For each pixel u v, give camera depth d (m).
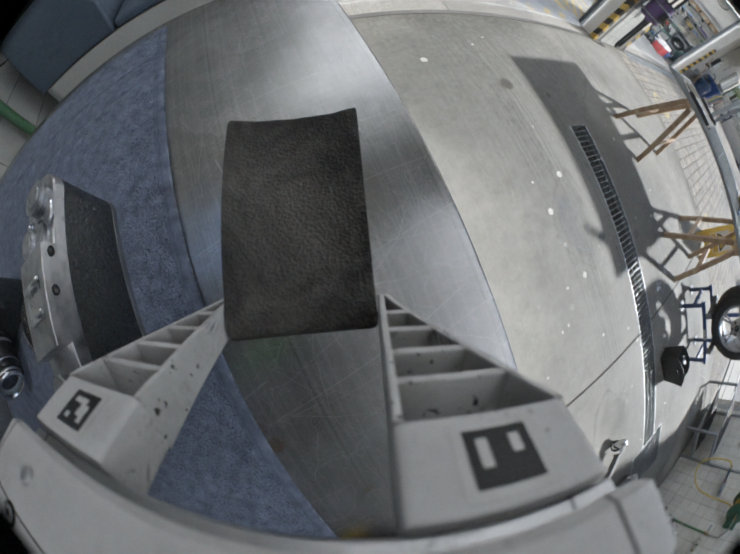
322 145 0.118
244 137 0.111
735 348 0.891
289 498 0.143
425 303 0.171
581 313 1.227
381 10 1.200
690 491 0.932
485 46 1.285
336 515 0.151
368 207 0.170
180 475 0.132
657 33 1.900
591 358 1.225
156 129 0.146
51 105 0.259
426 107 1.173
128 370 0.061
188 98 0.156
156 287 0.141
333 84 0.173
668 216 1.491
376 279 0.168
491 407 0.069
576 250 1.247
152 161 0.145
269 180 0.114
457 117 1.194
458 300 0.175
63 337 0.066
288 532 0.140
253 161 0.112
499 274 1.161
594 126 1.380
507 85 1.272
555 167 1.269
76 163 0.130
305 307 0.113
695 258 1.578
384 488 0.158
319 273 0.115
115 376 0.062
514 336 1.153
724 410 1.304
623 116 1.379
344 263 0.115
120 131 0.140
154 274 0.142
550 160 1.267
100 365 0.058
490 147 1.207
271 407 0.152
